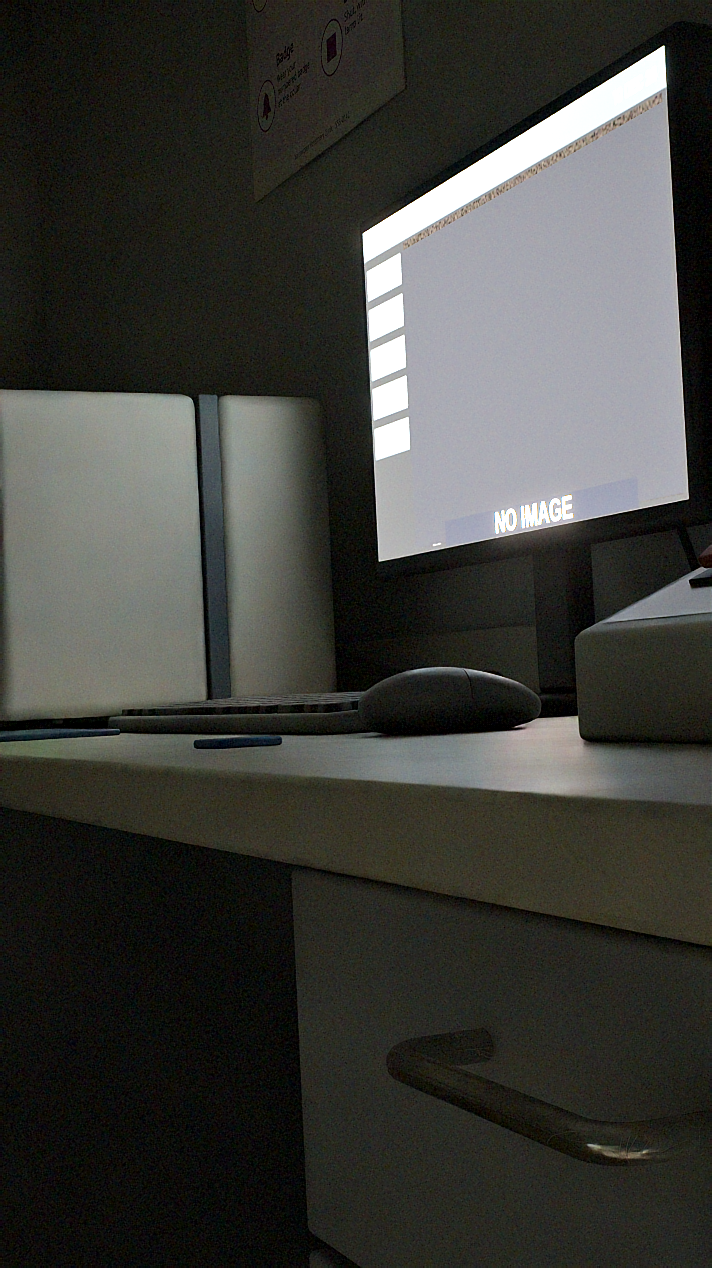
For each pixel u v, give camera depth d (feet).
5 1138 5.277
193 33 8.291
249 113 7.655
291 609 5.808
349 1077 2.038
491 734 3.109
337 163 6.808
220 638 5.701
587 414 4.241
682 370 3.880
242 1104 5.588
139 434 5.622
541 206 4.408
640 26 4.881
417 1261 1.885
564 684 4.608
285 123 7.243
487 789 1.580
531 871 1.493
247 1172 5.584
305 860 1.960
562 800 1.449
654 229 3.956
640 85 3.990
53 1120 5.339
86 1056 5.390
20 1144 5.294
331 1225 2.102
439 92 6.004
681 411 3.884
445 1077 1.548
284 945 5.672
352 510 6.784
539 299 4.432
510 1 5.539
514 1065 1.674
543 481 4.443
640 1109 1.475
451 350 4.880
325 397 6.989
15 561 5.438
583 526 4.280
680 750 2.138
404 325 5.150
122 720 4.745
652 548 4.910
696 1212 1.405
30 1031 5.323
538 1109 1.404
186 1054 5.520
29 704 5.435
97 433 5.565
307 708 3.745
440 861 1.650
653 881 1.323
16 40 11.018
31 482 5.471
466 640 5.796
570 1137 1.349
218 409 5.760
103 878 5.438
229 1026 5.583
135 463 5.612
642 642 2.414
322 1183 2.124
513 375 4.566
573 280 4.280
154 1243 5.449
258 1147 5.603
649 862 1.327
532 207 4.449
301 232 7.161
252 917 5.632
